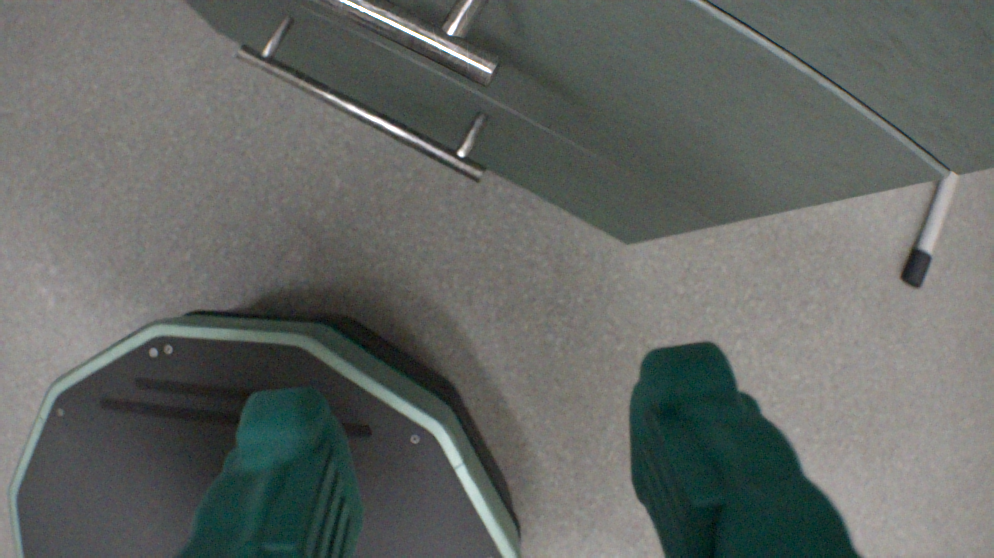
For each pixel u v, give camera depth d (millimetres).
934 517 875
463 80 438
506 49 340
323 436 123
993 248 879
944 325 875
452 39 239
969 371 877
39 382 828
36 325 828
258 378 581
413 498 586
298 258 843
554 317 854
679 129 322
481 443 764
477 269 851
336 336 647
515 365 852
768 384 864
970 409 878
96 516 574
